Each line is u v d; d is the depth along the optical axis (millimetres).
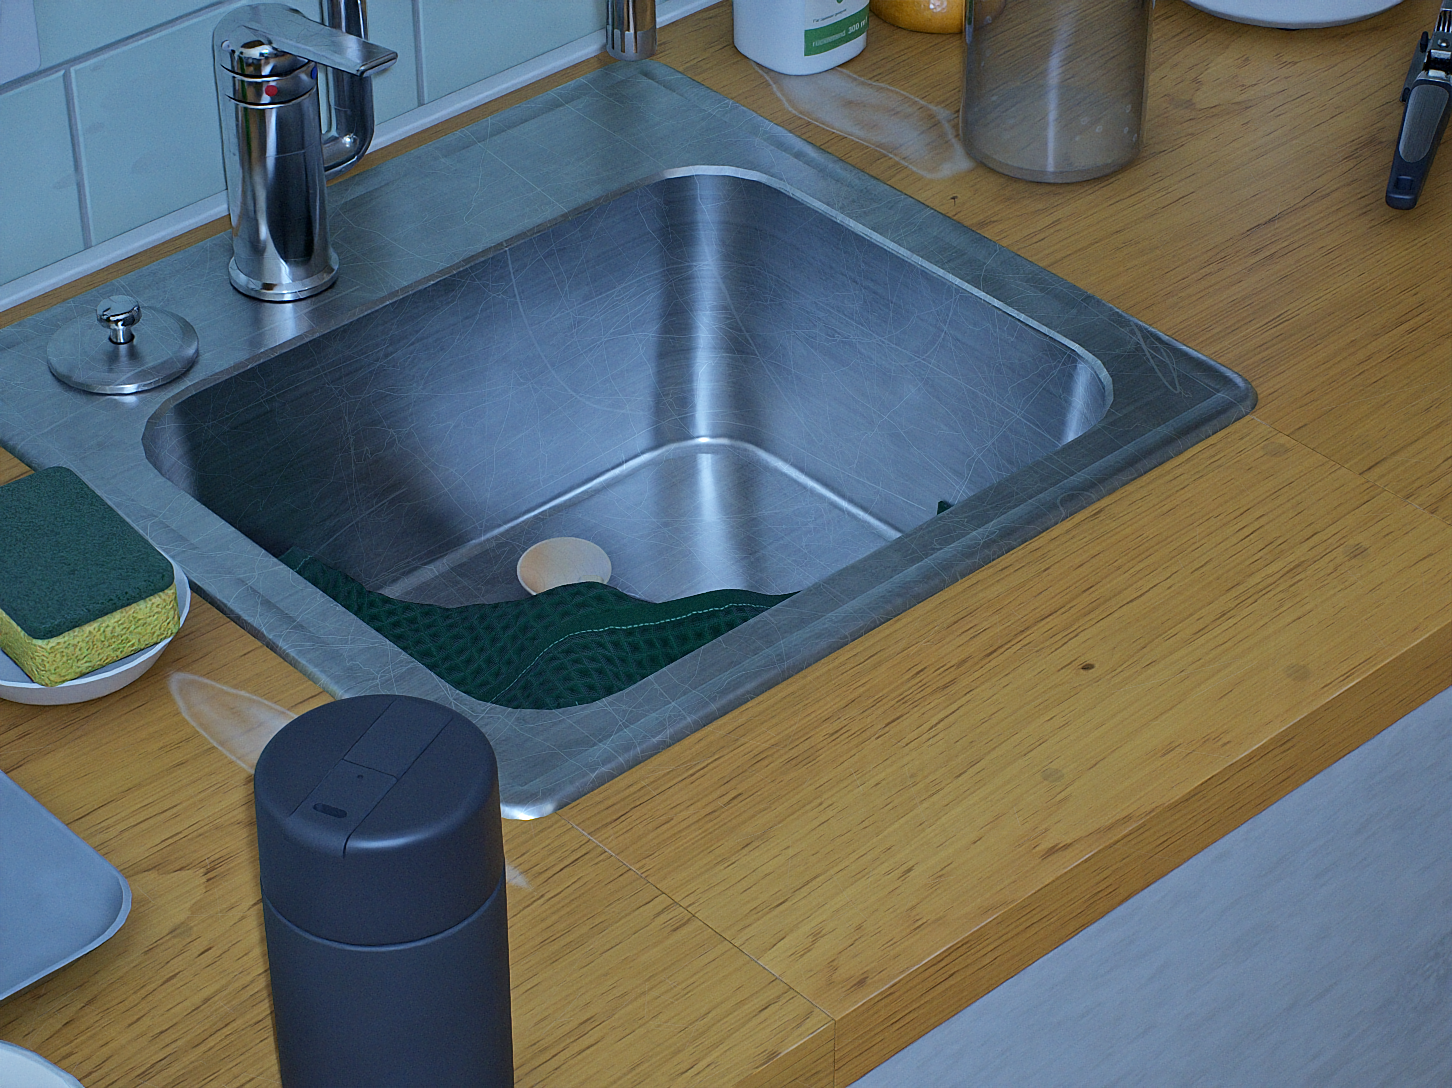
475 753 1182
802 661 1481
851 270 1766
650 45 1509
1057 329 1679
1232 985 1562
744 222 1807
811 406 1824
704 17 1926
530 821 1406
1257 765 1448
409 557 1775
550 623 1698
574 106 1845
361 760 1178
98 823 1406
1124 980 1495
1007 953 1380
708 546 1802
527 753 1435
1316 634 1499
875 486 1808
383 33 1805
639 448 1858
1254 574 1532
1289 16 1893
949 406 1746
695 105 1846
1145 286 1713
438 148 1809
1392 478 1587
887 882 1377
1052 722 1453
